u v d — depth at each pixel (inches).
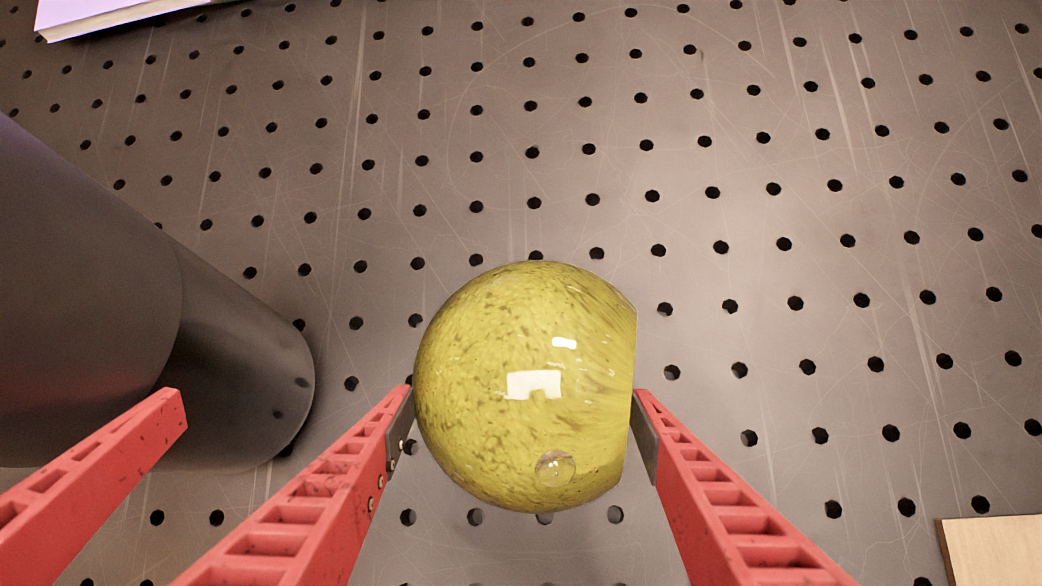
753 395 8.38
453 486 8.40
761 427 8.23
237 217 10.31
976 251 8.73
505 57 10.87
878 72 9.95
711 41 10.52
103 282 4.54
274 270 9.88
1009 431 7.85
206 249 10.16
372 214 10.04
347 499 4.33
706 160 9.72
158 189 10.71
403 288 9.52
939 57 9.93
